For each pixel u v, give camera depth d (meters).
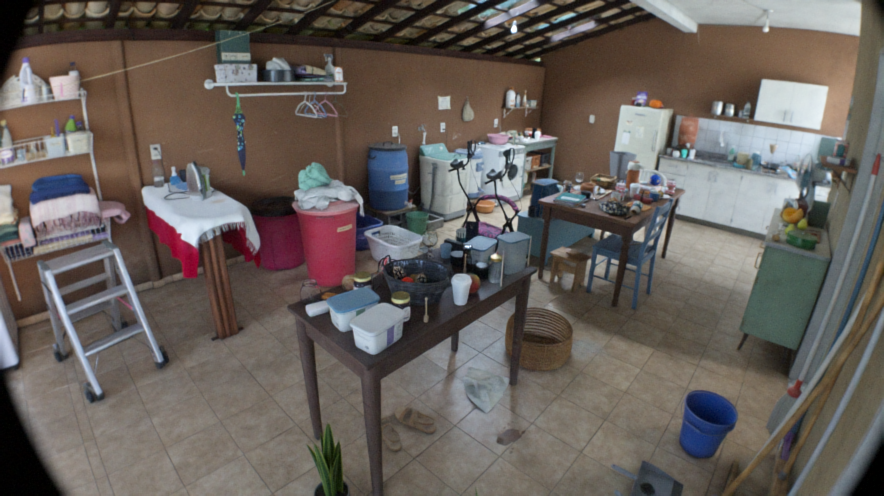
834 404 1.267
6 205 2.246
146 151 3.091
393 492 1.778
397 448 1.992
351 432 2.095
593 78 6.635
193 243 2.421
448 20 4.518
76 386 2.170
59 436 1.794
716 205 5.355
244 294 3.369
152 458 1.804
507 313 3.269
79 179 2.621
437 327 1.683
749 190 5.041
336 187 3.445
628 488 1.815
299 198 3.297
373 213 4.763
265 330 2.908
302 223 3.387
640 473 1.890
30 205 2.381
